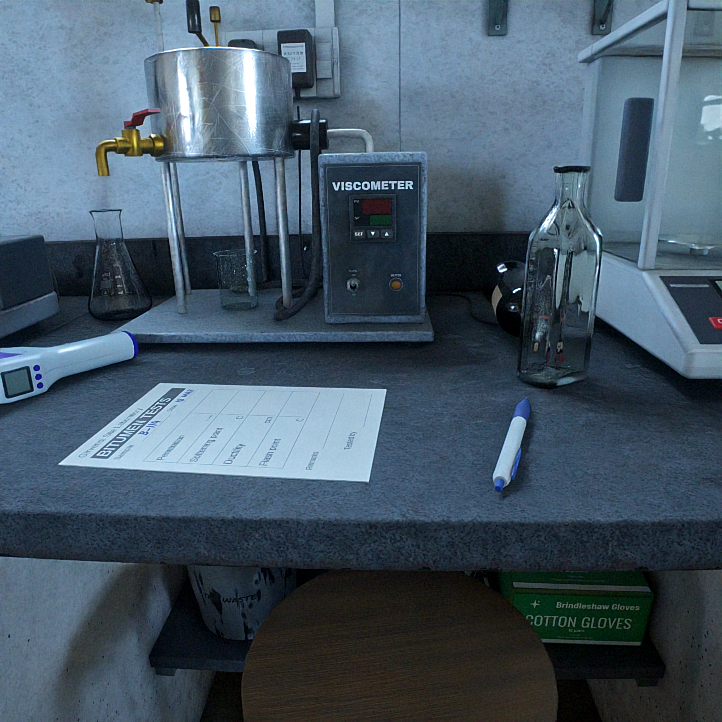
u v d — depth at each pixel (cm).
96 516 29.7
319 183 54.6
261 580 81.3
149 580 84.1
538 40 74.5
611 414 40.6
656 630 81.8
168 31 76.5
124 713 74.5
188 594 95.5
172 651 83.5
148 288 86.8
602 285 57.0
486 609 58.1
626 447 35.6
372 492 31.4
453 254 82.5
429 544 29.1
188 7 50.2
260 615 84.1
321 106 79.1
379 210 54.2
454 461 34.5
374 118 79.3
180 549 30.1
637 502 29.6
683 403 42.1
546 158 79.9
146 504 30.6
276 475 33.2
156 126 56.3
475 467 33.8
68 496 31.4
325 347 58.1
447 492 31.2
